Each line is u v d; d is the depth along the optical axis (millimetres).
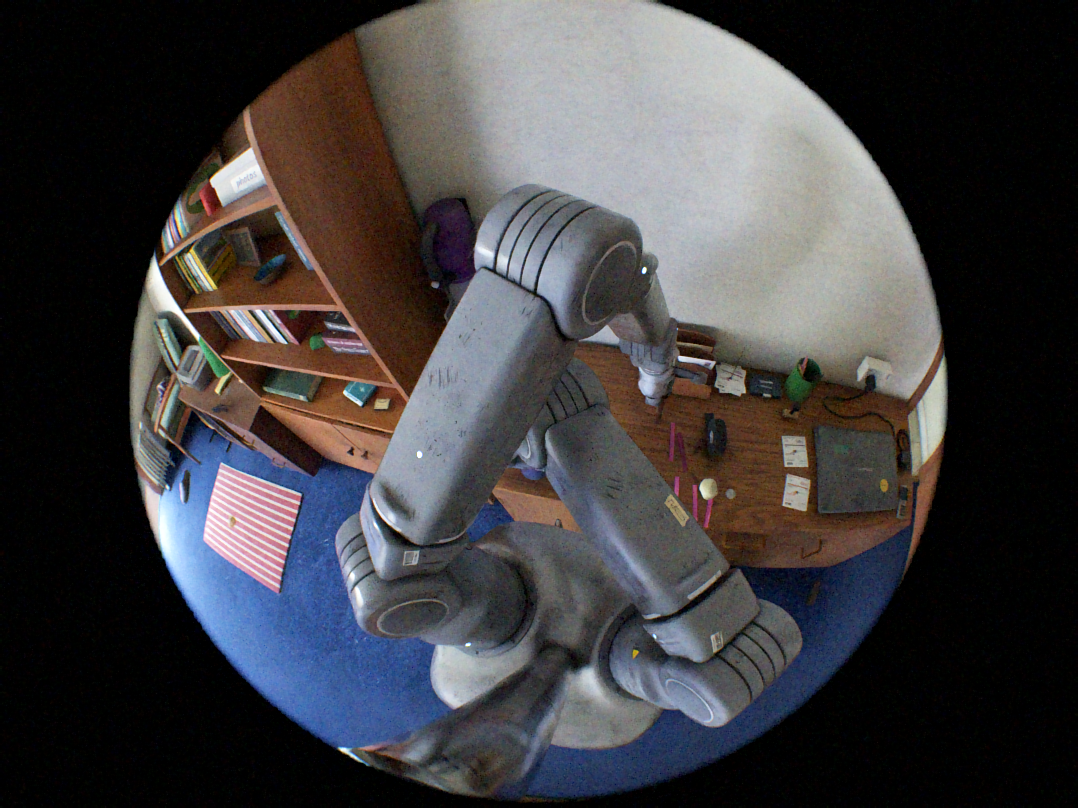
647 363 599
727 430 923
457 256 788
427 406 286
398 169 728
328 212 558
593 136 593
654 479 348
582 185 694
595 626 435
